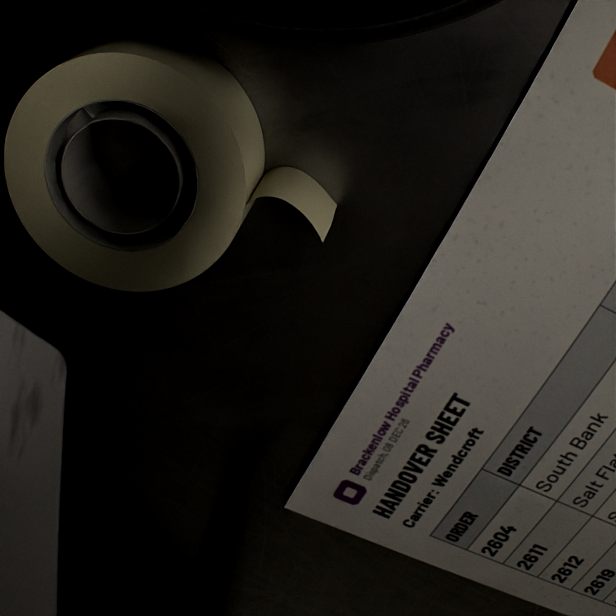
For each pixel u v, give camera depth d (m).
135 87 0.172
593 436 0.213
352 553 0.248
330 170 0.194
